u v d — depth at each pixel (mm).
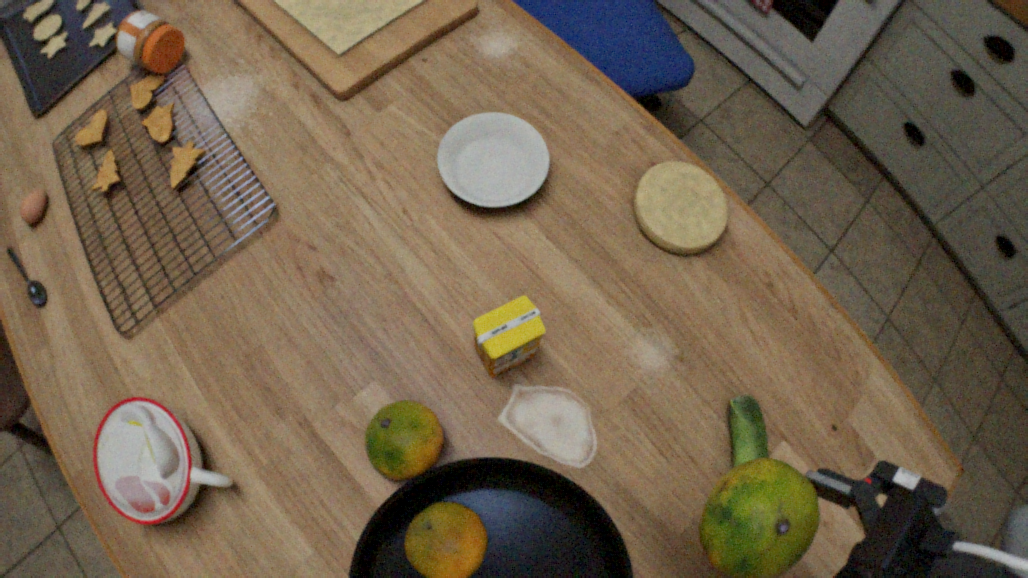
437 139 723
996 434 1536
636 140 739
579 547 566
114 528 530
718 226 671
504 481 584
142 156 699
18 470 1328
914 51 1362
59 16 794
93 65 740
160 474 474
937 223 1674
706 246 670
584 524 571
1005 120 1219
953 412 1561
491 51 777
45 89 741
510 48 782
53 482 1332
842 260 1730
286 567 540
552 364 633
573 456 599
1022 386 1605
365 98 740
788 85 1789
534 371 629
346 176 699
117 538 526
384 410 551
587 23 1299
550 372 630
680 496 589
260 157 703
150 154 700
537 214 694
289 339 626
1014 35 1071
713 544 310
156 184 684
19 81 729
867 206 1812
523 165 703
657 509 584
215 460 574
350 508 568
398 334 635
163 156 680
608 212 700
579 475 593
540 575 554
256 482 570
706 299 668
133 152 683
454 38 784
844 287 1696
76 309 618
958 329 1670
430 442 535
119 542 525
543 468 558
